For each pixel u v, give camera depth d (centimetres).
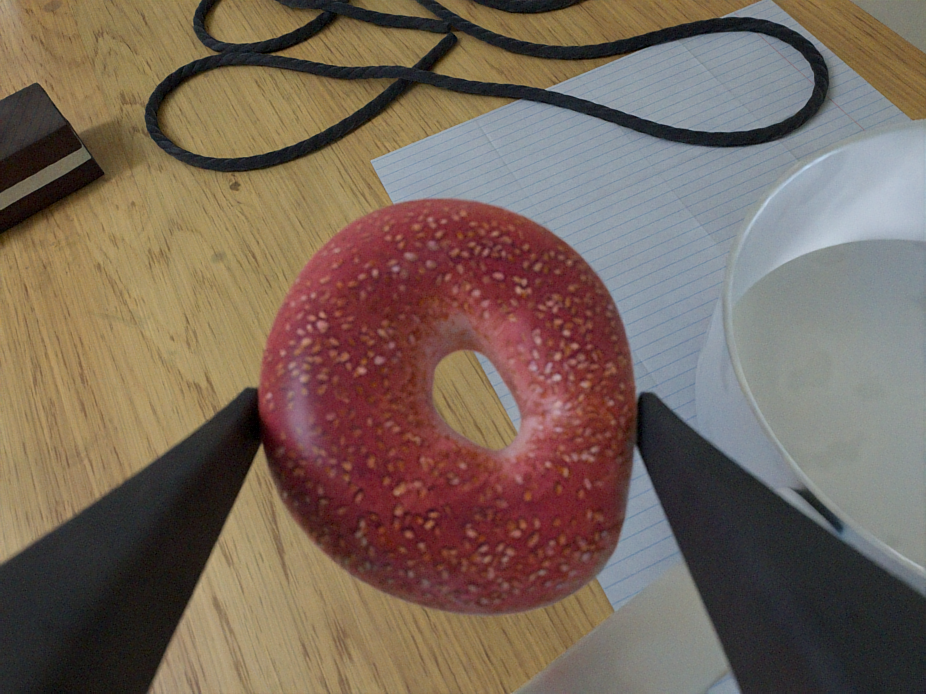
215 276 39.3
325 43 48.1
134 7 52.6
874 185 31.6
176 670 29.4
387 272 15.2
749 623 10.0
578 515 14.3
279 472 14.6
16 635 8.4
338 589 30.2
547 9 46.7
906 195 32.2
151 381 36.4
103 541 10.2
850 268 34.2
